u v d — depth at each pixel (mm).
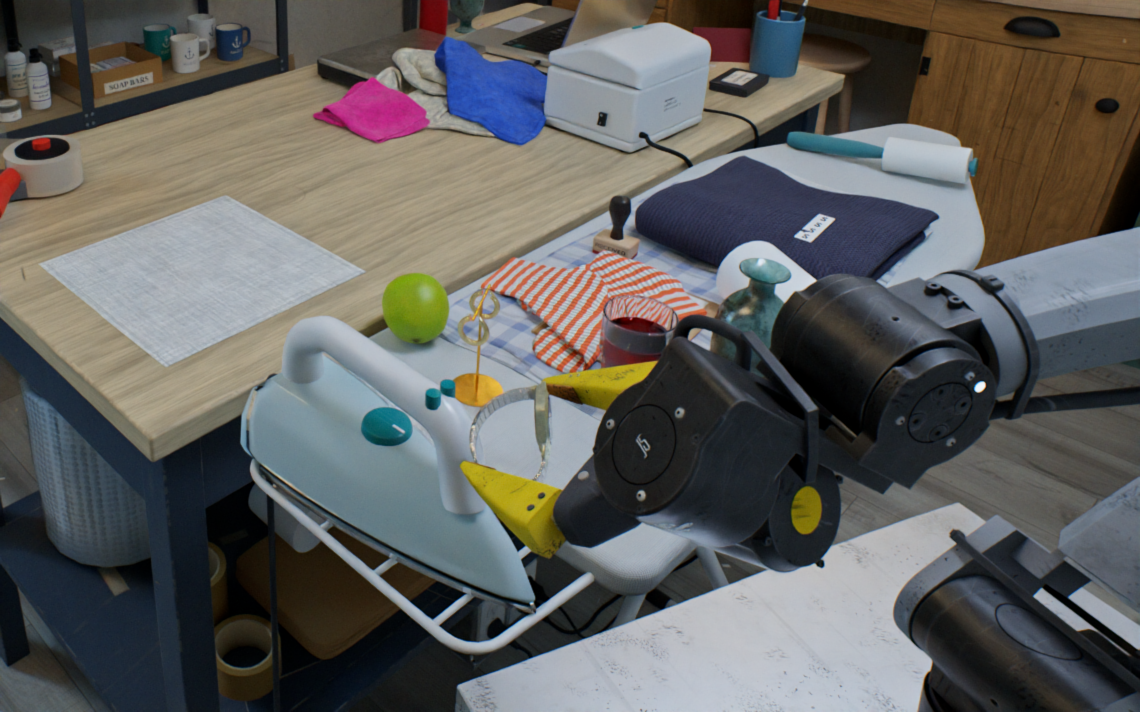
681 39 1466
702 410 397
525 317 1038
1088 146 2264
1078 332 411
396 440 773
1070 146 2287
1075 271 433
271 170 1400
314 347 820
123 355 991
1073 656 512
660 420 413
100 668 1339
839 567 742
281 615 1393
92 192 1345
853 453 402
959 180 1282
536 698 648
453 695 1617
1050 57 2269
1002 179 2405
